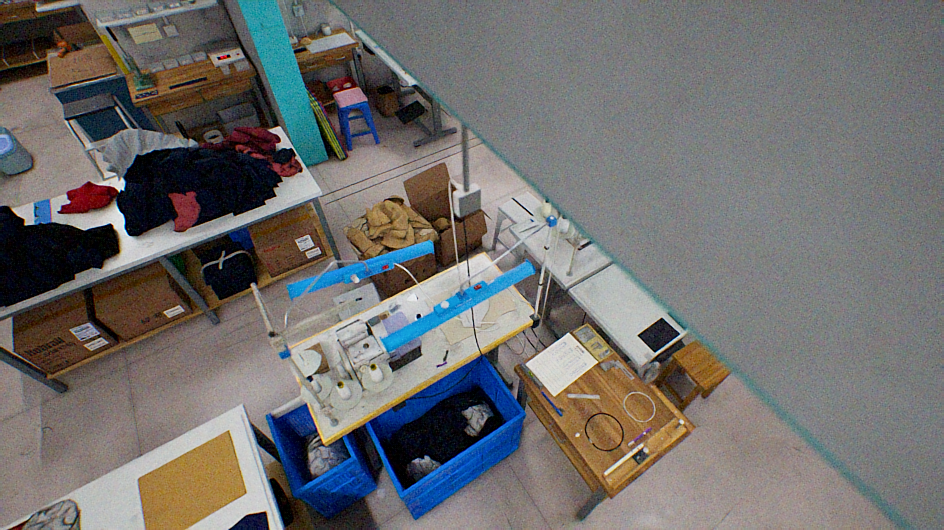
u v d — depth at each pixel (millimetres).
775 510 2461
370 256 3016
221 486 1797
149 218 2700
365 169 4325
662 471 2588
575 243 2336
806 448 2672
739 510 2461
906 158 348
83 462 2614
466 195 1436
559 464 2612
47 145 4559
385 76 5233
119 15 3545
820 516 2443
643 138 562
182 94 3753
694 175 521
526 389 2260
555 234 2398
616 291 2468
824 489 2529
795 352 508
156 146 2641
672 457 2638
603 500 2329
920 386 410
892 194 365
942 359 386
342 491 2293
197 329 3185
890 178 362
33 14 4981
